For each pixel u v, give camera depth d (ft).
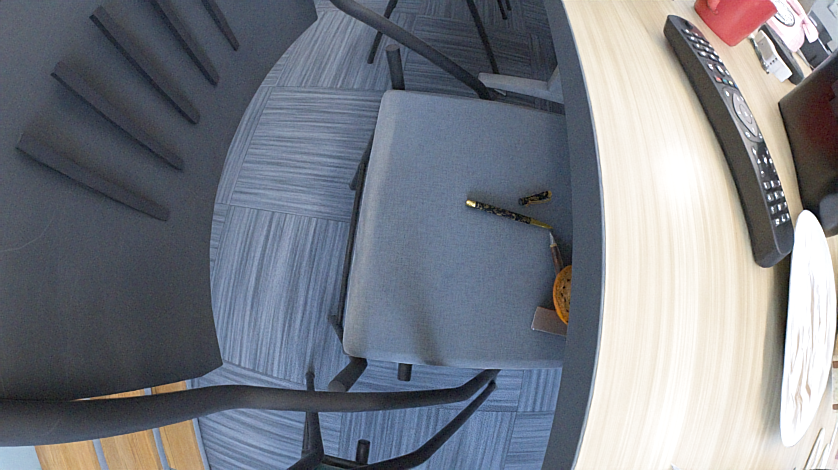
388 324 1.161
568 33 0.462
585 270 0.375
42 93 0.202
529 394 2.449
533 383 2.478
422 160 1.347
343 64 3.374
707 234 0.350
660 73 0.440
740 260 0.339
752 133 0.331
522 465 2.241
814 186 0.326
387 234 1.256
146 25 0.408
